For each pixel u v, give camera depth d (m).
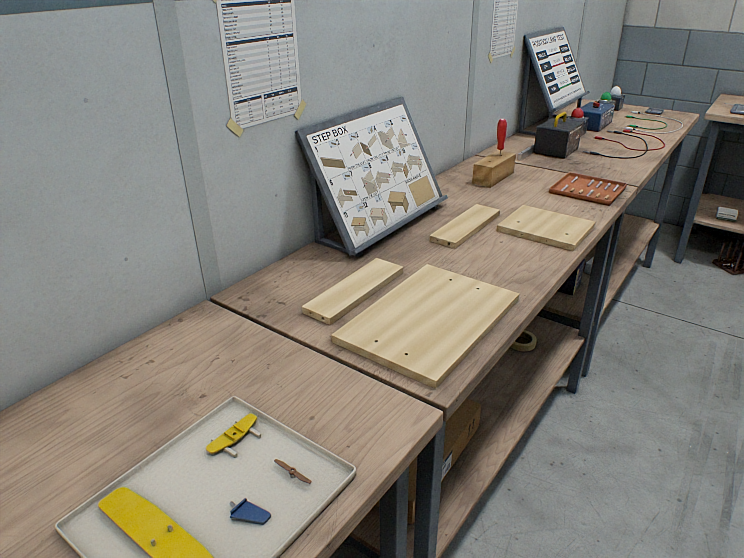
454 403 0.951
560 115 2.106
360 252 1.411
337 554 1.632
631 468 1.895
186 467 0.816
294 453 0.839
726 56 3.117
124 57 0.932
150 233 1.075
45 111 0.853
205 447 0.850
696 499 1.774
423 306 1.170
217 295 1.254
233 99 1.144
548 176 1.933
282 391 0.967
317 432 0.881
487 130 2.195
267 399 0.950
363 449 0.848
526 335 2.098
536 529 1.695
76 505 0.759
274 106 1.243
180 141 1.070
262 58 1.175
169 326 1.147
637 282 3.013
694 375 2.321
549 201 1.728
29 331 0.932
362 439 0.867
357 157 1.449
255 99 1.192
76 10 0.846
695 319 2.690
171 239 1.120
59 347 0.985
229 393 0.964
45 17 0.813
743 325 2.638
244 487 0.784
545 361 1.980
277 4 1.165
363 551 1.391
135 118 0.981
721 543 1.632
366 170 1.466
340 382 0.987
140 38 0.945
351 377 0.998
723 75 3.164
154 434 0.879
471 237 1.505
